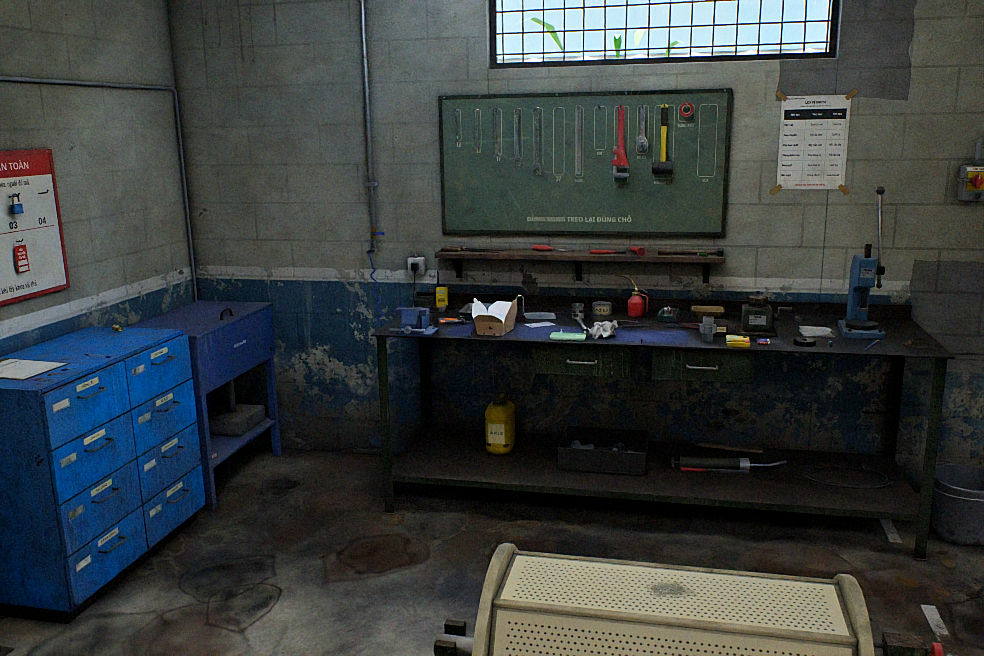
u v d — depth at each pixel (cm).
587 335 368.1
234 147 449.6
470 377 450.6
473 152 420.9
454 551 365.0
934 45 367.5
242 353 428.1
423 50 416.0
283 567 354.3
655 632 146.7
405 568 351.8
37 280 355.5
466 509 404.6
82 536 315.2
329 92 431.3
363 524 391.3
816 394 413.1
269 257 460.0
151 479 355.6
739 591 156.0
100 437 323.1
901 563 348.7
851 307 371.3
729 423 425.8
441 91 418.8
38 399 293.9
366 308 454.5
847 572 342.5
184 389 377.1
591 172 410.6
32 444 299.0
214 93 445.0
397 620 314.9
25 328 351.8
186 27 440.0
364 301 453.8
